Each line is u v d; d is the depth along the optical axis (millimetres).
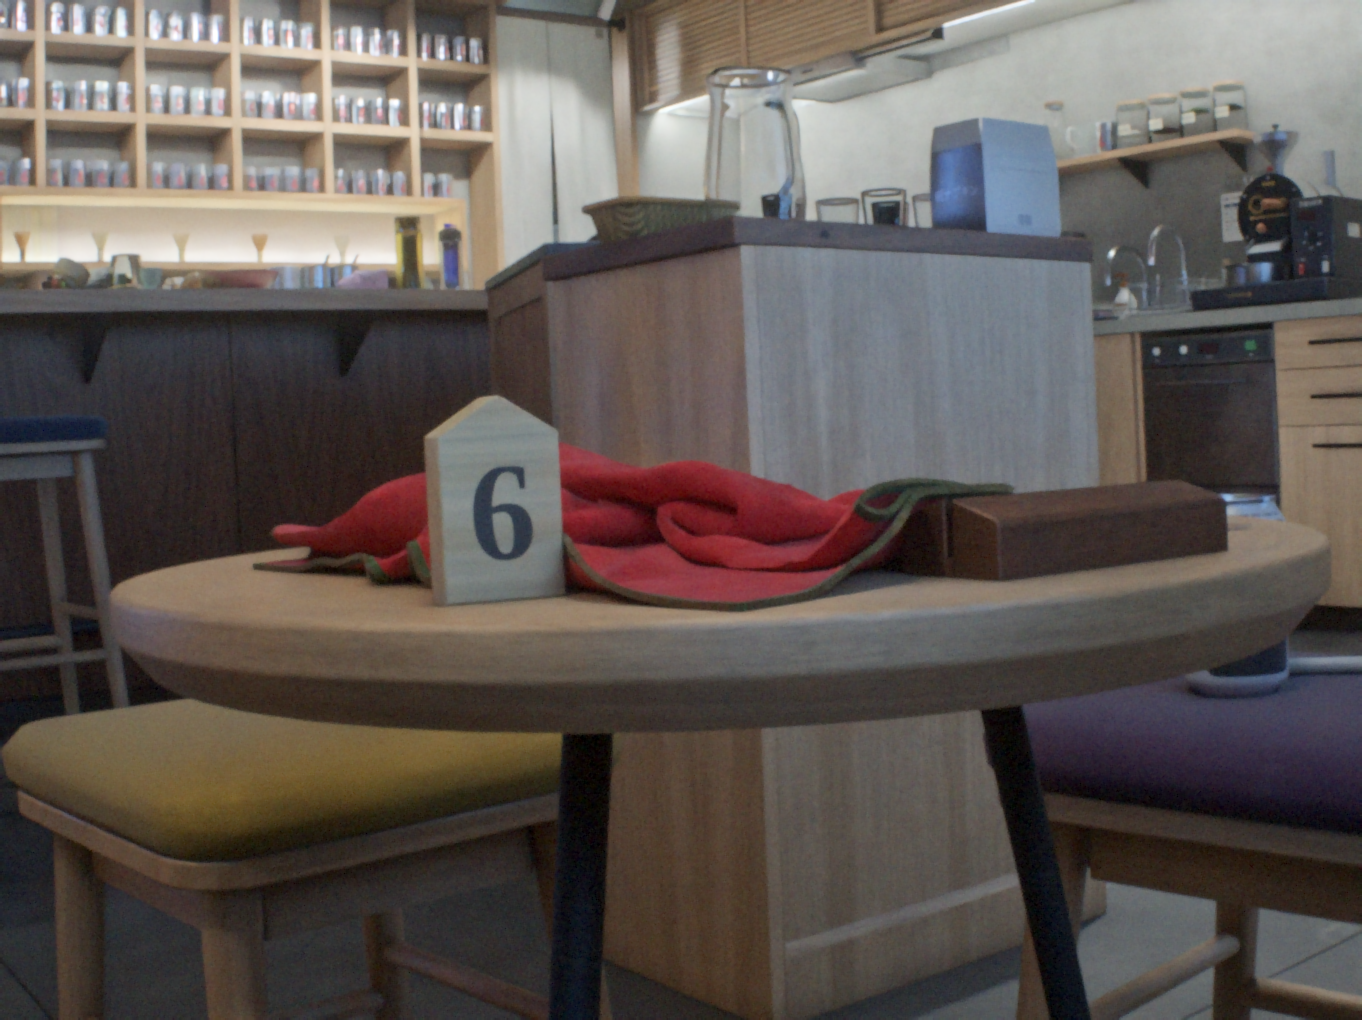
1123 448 4558
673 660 416
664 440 1648
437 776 948
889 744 1649
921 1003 1612
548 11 6372
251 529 3696
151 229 5455
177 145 5562
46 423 2718
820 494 1590
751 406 1538
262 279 3677
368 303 3604
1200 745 871
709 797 1623
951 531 492
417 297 3678
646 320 1661
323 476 3805
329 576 598
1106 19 5196
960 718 1712
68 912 1070
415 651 432
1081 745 924
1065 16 5300
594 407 1749
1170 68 5005
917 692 428
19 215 5167
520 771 991
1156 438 4481
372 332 3878
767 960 1562
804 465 1578
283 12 5793
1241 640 485
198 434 3617
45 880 2185
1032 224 1805
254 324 3696
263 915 922
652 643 416
